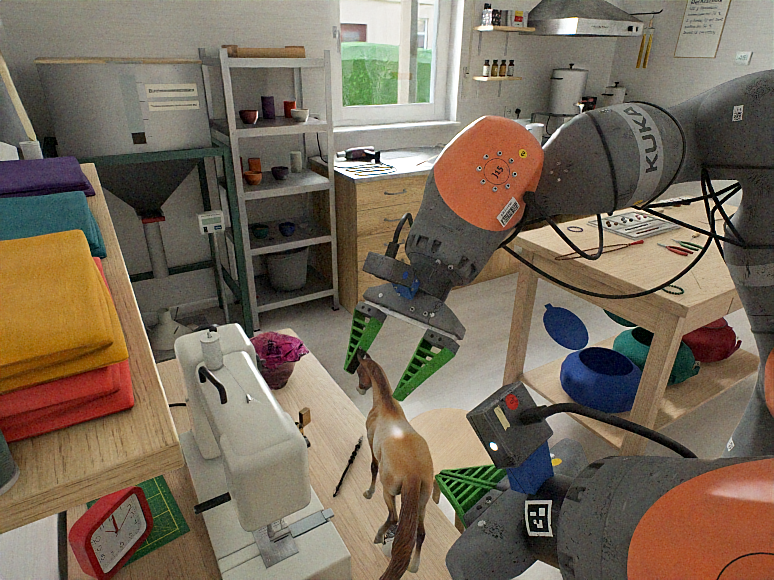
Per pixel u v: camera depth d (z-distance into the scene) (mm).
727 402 2378
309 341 2822
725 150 650
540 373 2234
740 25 3404
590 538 257
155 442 305
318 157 3116
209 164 2843
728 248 728
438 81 3552
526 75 3815
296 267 2986
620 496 256
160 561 813
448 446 1470
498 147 560
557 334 2124
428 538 859
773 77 605
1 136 1097
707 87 3664
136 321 439
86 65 1853
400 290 562
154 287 2949
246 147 2915
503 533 317
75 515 891
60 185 766
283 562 736
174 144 2114
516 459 311
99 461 290
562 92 3668
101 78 1892
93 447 300
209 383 766
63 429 314
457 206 557
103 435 310
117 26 2377
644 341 2400
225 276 2814
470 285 3527
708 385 2170
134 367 376
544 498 316
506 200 562
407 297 563
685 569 209
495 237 574
